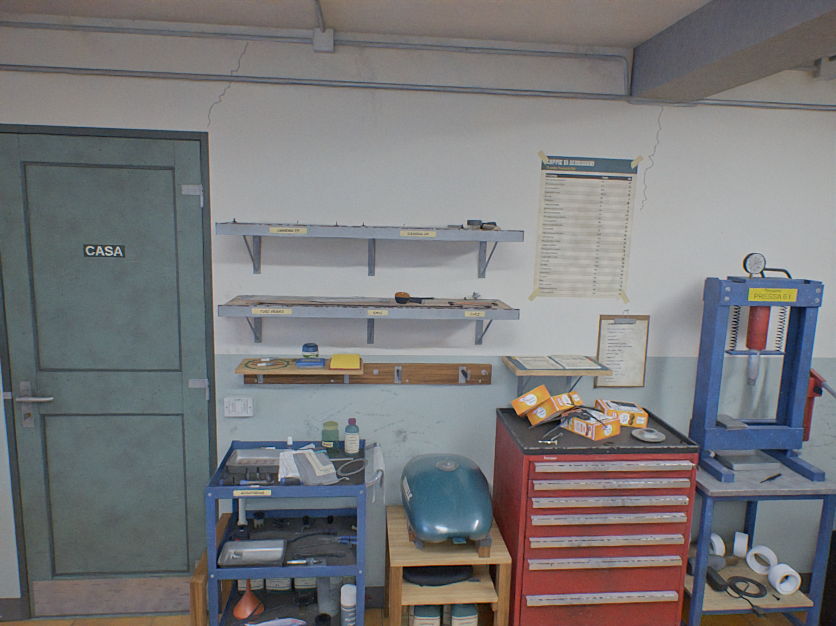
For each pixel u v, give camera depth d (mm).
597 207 2533
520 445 2216
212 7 2093
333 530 2457
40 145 2297
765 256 2642
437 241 2496
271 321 2486
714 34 1874
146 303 2441
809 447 2817
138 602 2635
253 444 2536
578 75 2439
